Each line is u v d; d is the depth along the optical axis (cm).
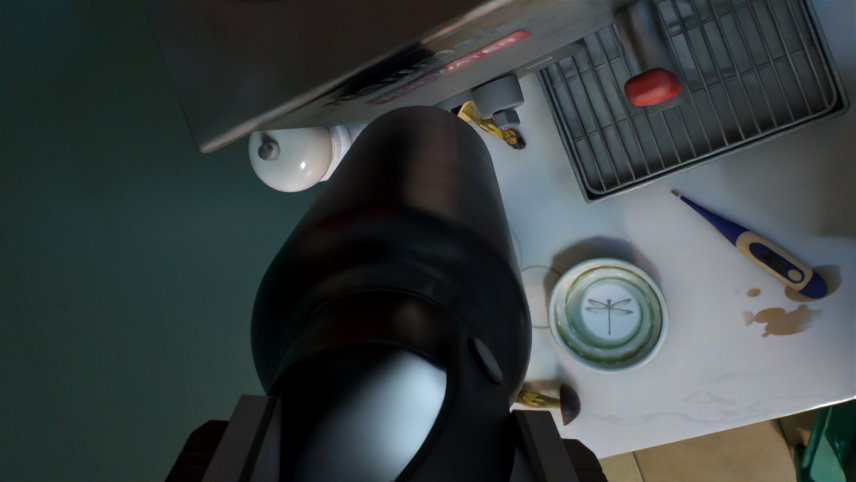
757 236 56.3
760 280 57.5
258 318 18.7
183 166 49.6
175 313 44.7
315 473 15.2
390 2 27.6
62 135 41.6
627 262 58.8
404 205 18.7
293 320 17.8
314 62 29.2
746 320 58.3
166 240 46.0
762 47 54.5
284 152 48.2
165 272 45.1
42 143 40.2
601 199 58.8
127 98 47.1
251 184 55.5
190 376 44.0
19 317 35.6
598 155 60.2
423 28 27.3
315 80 29.3
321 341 14.7
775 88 54.6
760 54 54.6
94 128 43.8
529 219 63.5
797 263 55.4
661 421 62.0
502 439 13.0
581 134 60.4
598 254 61.8
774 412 58.5
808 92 53.8
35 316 36.4
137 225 44.3
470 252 18.2
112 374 39.3
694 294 59.5
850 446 127.2
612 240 61.2
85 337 38.6
